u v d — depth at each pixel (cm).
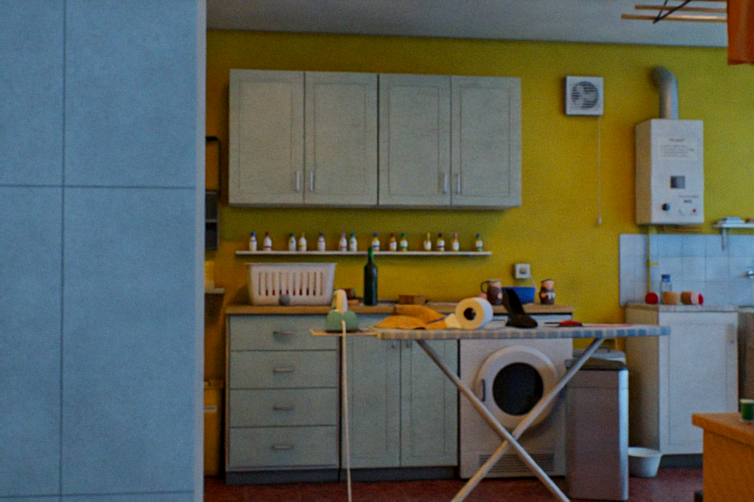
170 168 119.0
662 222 520.2
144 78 118.8
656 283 541.0
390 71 524.0
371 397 458.5
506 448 328.4
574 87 537.6
